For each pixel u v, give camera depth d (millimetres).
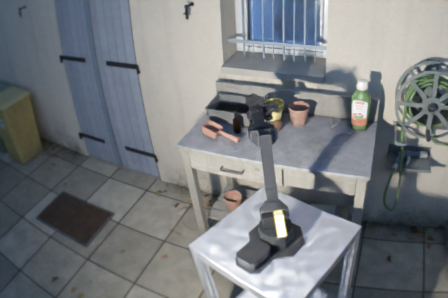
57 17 2305
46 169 2515
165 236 2066
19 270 1452
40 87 2663
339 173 1490
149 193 2454
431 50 1776
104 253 1825
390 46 1820
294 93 1947
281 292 1024
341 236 1277
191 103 2245
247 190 2237
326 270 1119
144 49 2185
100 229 2012
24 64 2631
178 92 2239
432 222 2170
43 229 1868
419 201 2128
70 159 2710
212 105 1913
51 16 2317
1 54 2718
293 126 1852
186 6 1914
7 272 1388
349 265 1389
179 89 2228
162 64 2191
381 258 1965
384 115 1967
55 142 2896
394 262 1926
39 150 2719
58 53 2431
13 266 1458
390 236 2139
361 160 1577
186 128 2334
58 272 1564
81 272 1625
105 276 1650
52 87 2603
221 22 1998
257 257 1110
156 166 2566
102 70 2355
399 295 1682
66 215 2053
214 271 1845
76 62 2406
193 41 2075
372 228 2218
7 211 1908
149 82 2272
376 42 1830
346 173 1490
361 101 1752
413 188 2101
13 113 2369
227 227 1306
